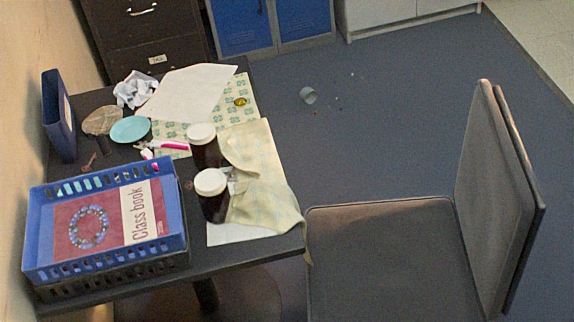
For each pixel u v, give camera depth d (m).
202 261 1.500
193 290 2.327
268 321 2.202
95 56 3.026
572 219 2.344
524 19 3.251
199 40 2.955
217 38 3.165
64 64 2.364
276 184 1.598
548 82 2.885
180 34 2.915
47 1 2.337
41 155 1.820
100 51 2.892
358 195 2.566
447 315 1.625
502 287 1.473
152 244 1.452
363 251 1.805
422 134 2.763
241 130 1.806
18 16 1.925
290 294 2.280
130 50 2.919
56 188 1.743
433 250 1.762
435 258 1.744
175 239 1.412
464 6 3.324
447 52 3.144
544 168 2.535
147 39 2.899
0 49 1.688
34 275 1.399
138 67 2.985
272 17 3.149
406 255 1.769
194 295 2.309
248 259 1.486
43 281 1.419
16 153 1.617
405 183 2.577
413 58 3.147
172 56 2.982
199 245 1.535
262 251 1.497
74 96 2.033
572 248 2.257
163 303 2.311
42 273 1.449
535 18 3.244
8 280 1.375
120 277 1.494
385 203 1.920
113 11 2.778
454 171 2.587
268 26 3.178
